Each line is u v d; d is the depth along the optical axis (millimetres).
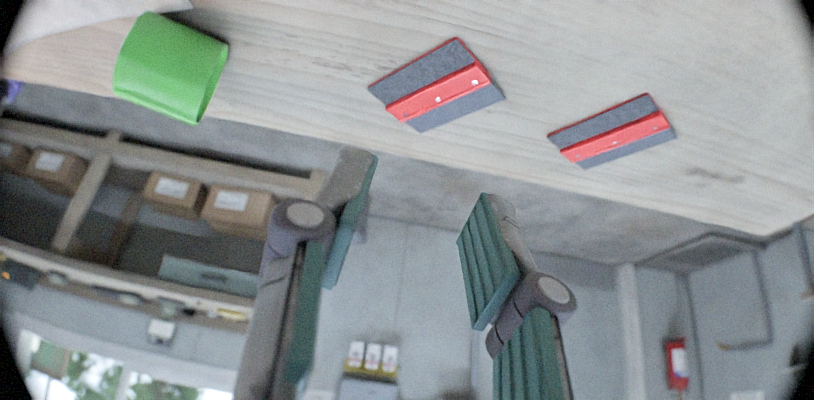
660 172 404
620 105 318
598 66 288
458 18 267
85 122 2089
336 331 2416
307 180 2216
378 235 2762
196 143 2170
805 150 328
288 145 2074
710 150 357
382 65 317
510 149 402
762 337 2318
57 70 359
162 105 275
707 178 401
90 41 318
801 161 345
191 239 2477
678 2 228
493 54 292
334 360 2337
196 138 2119
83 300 2153
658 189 436
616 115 329
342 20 280
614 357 2817
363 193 105
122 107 1910
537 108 341
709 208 459
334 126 403
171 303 1942
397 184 2330
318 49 308
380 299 2563
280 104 380
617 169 410
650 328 2867
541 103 334
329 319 2440
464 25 272
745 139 333
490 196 131
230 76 349
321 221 85
